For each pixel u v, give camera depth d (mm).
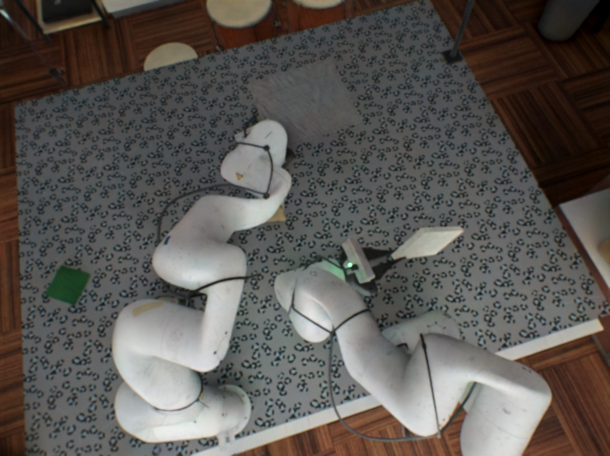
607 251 1313
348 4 1805
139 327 645
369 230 1312
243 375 1160
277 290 859
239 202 758
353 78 1545
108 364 1184
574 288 1220
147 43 2627
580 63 2445
